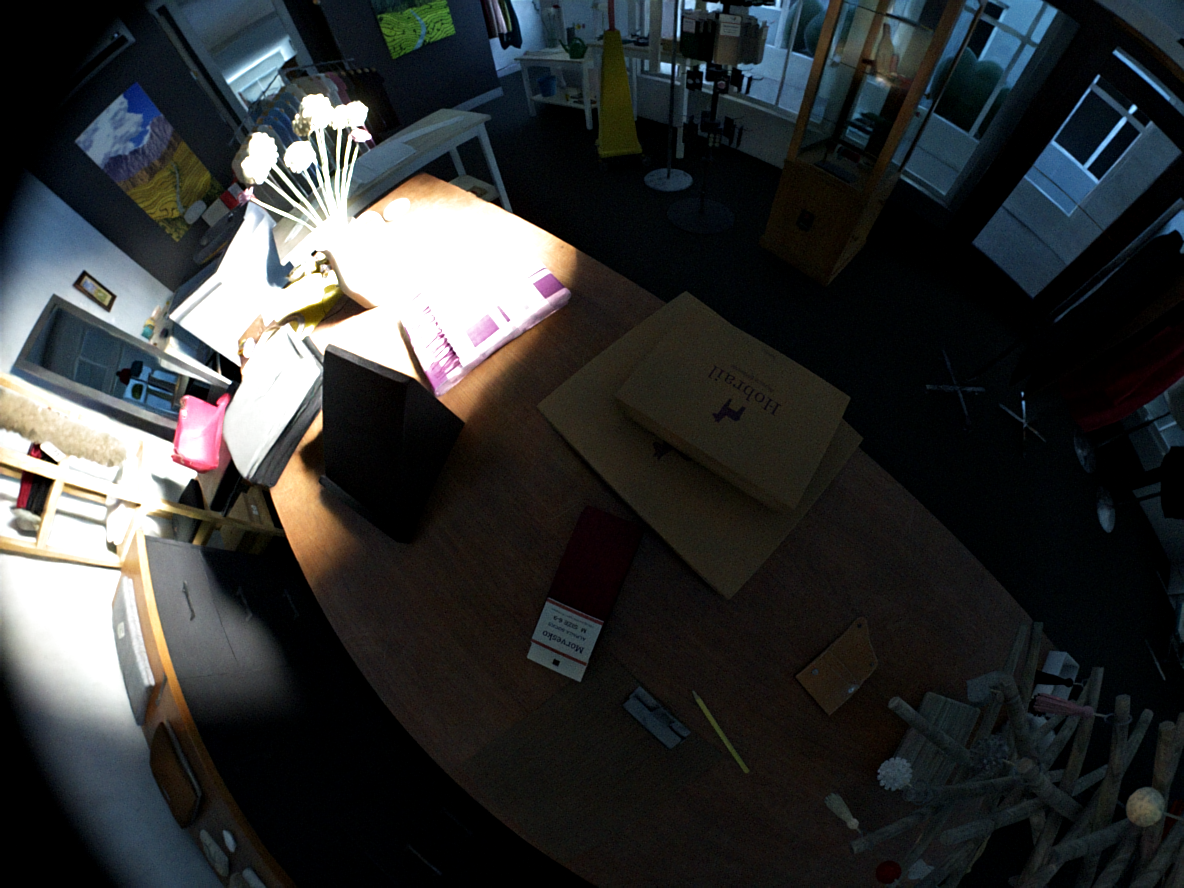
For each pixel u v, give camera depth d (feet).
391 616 1.427
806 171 4.360
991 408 5.449
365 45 4.205
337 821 1.444
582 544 1.538
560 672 1.388
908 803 1.183
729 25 2.587
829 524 1.689
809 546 1.653
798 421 1.371
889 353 5.626
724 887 1.034
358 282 1.734
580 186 6.781
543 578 1.556
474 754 1.242
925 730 0.980
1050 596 4.311
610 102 5.459
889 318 5.897
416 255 2.196
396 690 1.302
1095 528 4.756
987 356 5.863
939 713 1.272
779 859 1.100
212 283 2.559
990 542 4.631
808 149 4.602
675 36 3.660
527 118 8.381
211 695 1.243
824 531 1.678
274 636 2.577
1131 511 4.931
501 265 2.005
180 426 1.531
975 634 1.505
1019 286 5.411
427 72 6.593
